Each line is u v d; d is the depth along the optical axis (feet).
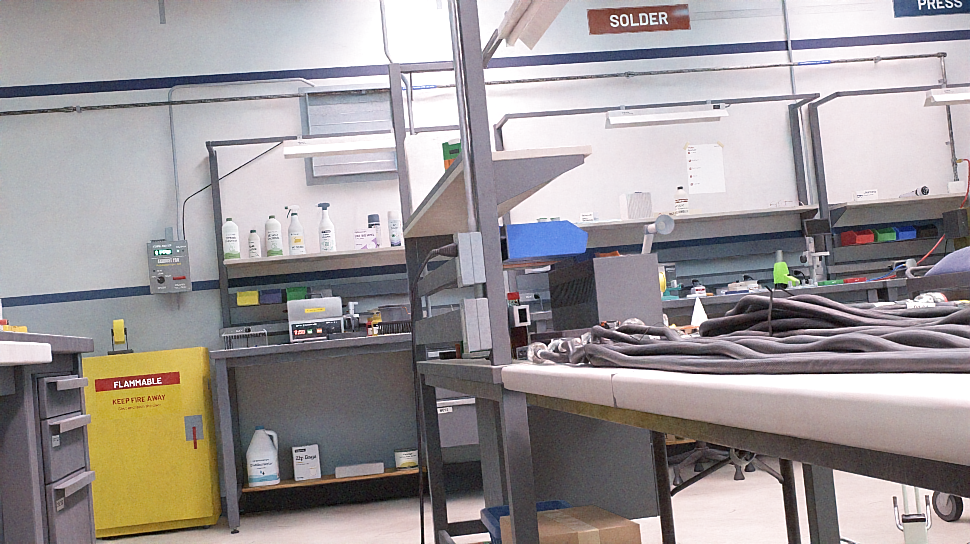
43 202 20.595
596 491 12.672
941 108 23.155
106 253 20.692
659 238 22.156
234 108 21.177
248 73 21.253
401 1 21.744
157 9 21.096
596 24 22.243
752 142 22.546
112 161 20.809
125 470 18.954
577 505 12.633
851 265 22.348
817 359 3.507
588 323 9.179
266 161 21.197
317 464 20.398
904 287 20.292
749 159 22.515
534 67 22.025
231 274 20.978
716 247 22.052
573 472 12.650
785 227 22.530
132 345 20.653
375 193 21.442
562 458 12.643
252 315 20.983
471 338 8.212
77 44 20.855
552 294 10.383
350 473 20.088
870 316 5.114
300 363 21.049
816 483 8.510
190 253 20.899
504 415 8.218
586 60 22.178
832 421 2.932
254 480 19.959
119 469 18.942
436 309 21.156
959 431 2.362
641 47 22.351
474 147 8.344
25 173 20.583
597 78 22.187
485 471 13.589
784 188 22.578
